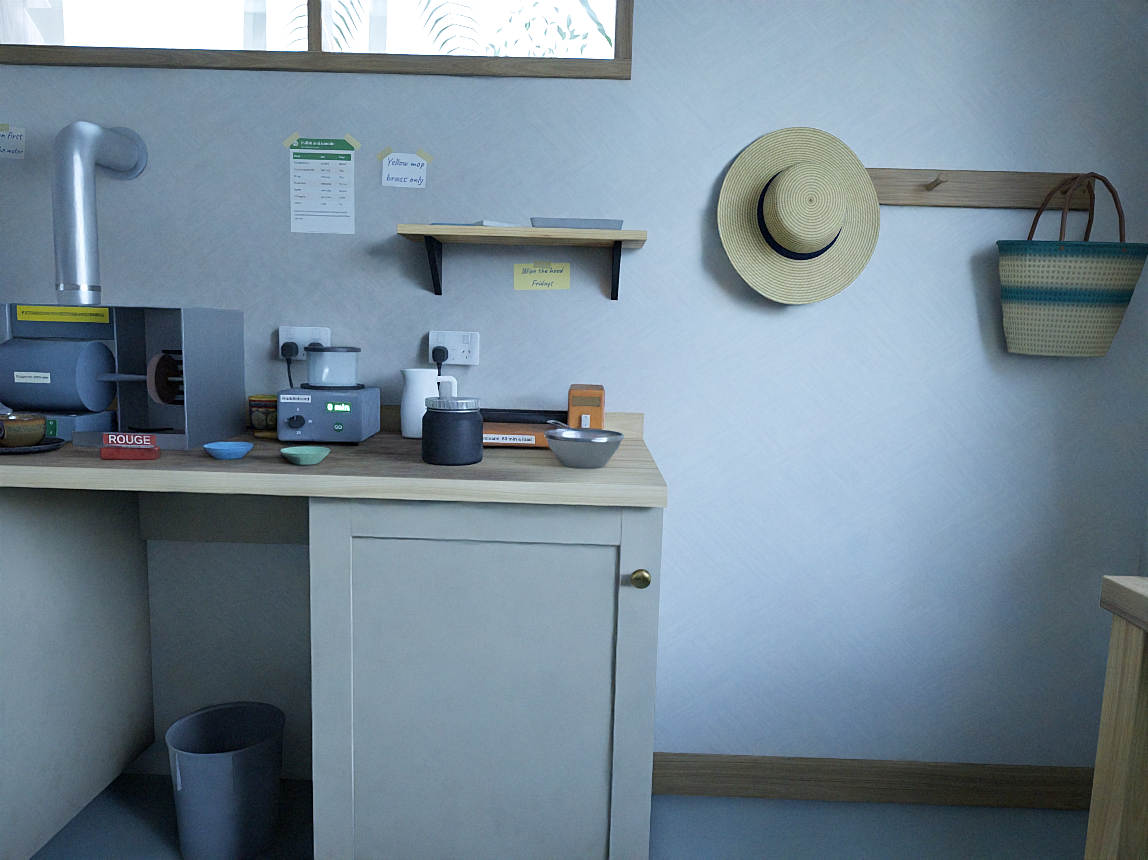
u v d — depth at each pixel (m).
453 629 1.376
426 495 1.302
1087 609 1.940
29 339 1.626
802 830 1.880
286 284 1.874
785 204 1.683
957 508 1.914
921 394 1.881
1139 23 1.769
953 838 1.866
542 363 1.887
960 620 1.949
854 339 1.867
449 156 1.830
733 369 1.881
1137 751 1.166
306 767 2.027
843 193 1.687
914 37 1.781
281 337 1.864
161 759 2.031
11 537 1.492
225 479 1.304
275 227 1.857
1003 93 1.792
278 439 1.698
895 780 1.992
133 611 1.907
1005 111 1.797
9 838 1.511
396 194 1.843
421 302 1.873
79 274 1.661
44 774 1.605
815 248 1.720
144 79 1.820
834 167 1.785
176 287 1.879
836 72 1.793
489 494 1.300
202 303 1.882
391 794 1.417
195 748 1.809
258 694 2.004
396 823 1.424
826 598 1.948
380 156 1.831
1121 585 1.170
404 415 1.771
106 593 1.796
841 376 1.879
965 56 1.784
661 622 1.963
